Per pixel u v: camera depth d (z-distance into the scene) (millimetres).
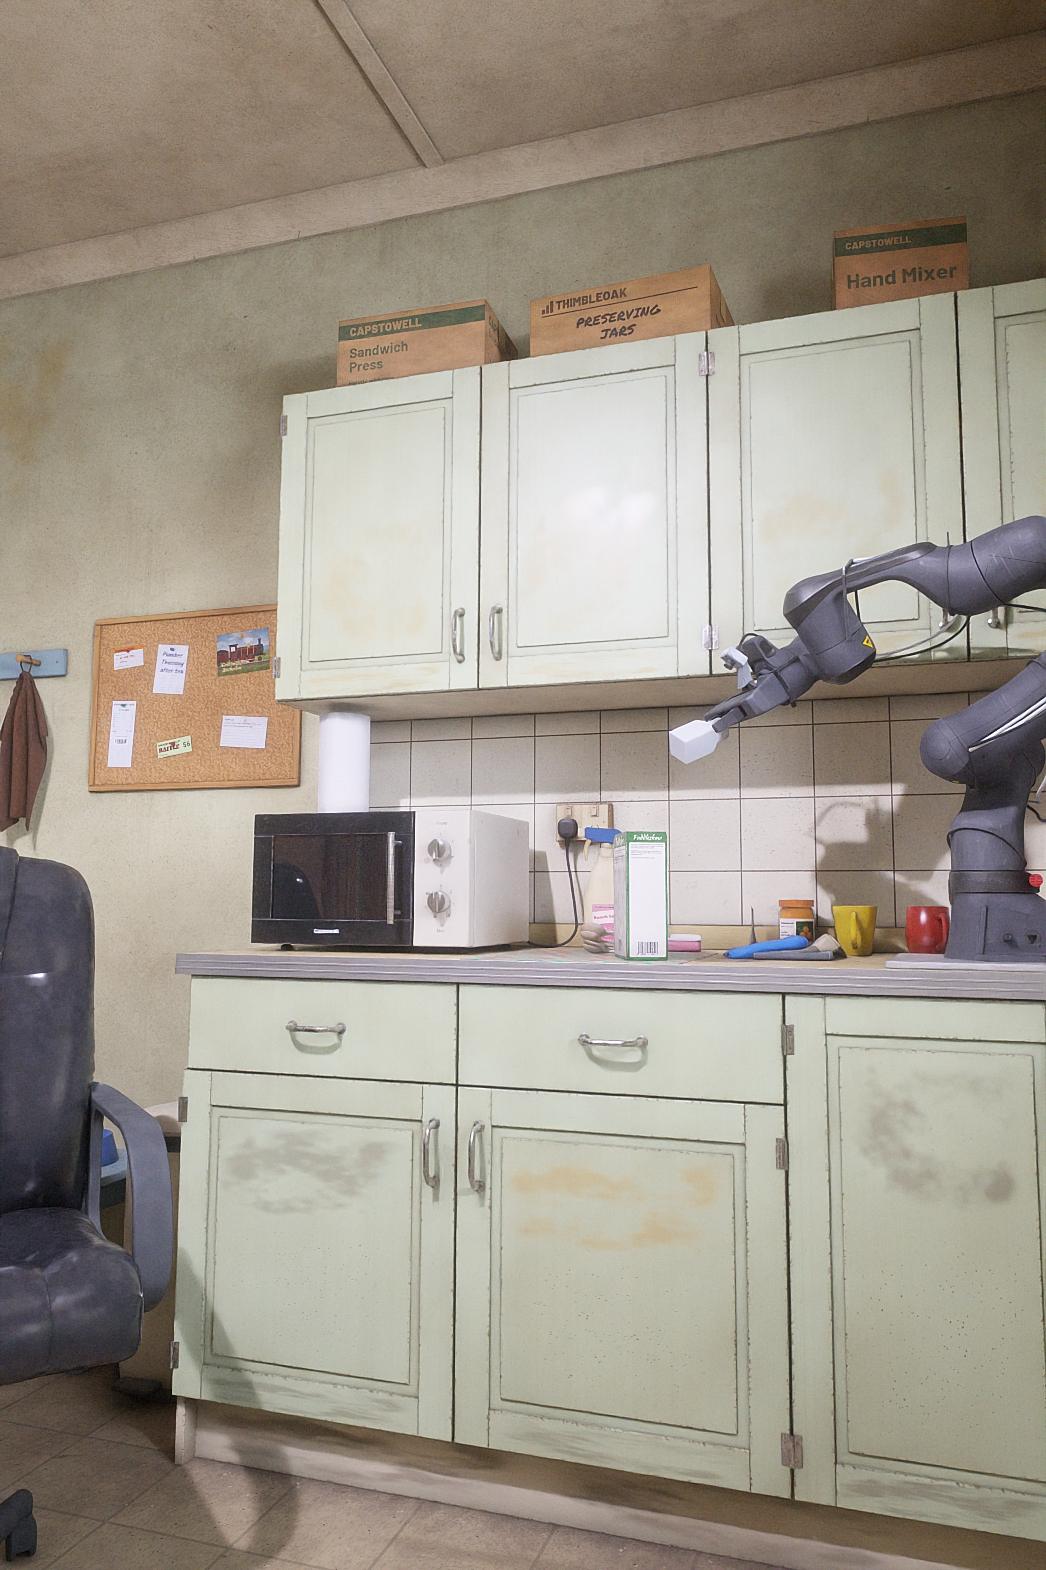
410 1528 1818
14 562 3095
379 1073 1951
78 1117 1785
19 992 1807
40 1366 1327
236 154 2683
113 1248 1465
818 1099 1718
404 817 2152
